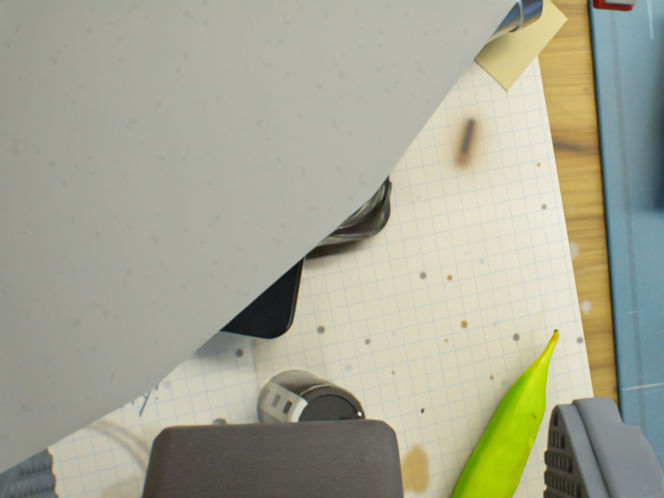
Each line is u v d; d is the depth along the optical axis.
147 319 0.079
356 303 0.429
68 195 0.077
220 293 0.081
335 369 0.427
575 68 0.455
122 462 0.403
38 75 0.077
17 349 0.076
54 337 0.077
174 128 0.079
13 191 0.076
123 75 0.078
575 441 0.245
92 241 0.078
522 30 0.447
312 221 0.083
